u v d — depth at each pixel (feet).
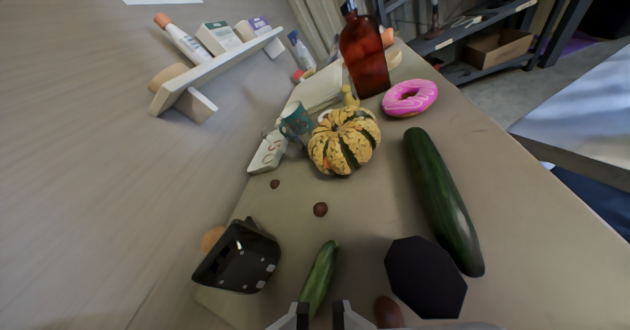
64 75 0.737
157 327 0.804
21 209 0.572
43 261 0.585
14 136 0.593
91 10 0.866
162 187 0.982
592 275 0.307
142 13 1.094
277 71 2.615
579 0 2.334
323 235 0.731
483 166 0.548
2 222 0.536
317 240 0.731
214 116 1.428
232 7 1.990
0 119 0.575
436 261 0.361
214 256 0.610
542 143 0.900
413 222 0.563
